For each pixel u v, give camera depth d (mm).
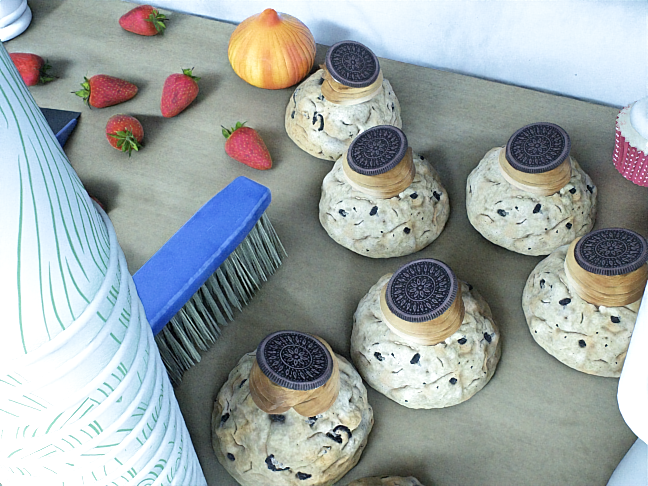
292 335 408
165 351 449
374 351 442
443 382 431
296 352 397
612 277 436
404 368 431
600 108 619
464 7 646
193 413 448
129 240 535
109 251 236
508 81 686
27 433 245
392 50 708
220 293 477
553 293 459
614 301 437
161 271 439
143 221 546
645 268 436
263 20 599
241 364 430
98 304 224
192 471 371
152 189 567
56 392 235
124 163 585
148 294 429
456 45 678
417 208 504
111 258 234
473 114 616
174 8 768
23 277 197
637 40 611
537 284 476
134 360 264
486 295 500
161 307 425
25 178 187
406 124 609
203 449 433
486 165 531
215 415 434
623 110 559
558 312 453
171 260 445
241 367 427
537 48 650
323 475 403
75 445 261
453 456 429
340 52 553
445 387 432
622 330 441
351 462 416
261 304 498
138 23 672
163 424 312
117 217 549
